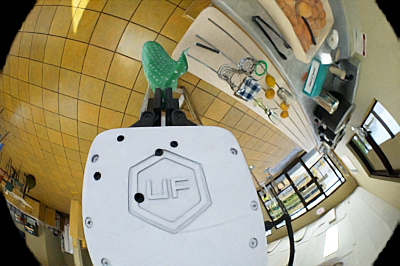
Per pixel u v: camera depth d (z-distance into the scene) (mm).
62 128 1005
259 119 2165
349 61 417
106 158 55
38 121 716
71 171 1482
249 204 58
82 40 608
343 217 1590
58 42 450
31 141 731
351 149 1650
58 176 1400
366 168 1208
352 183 2498
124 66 979
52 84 652
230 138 86
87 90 940
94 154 55
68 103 893
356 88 553
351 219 1185
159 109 112
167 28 890
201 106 1608
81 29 532
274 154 3567
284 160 4485
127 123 1398
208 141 79
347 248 559
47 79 577
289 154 4244
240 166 73
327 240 1261
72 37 524
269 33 362
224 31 378
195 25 341
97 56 791
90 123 1180
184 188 56
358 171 1664
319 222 2738
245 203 58
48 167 1165
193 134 80
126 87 1124
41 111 695
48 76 569
